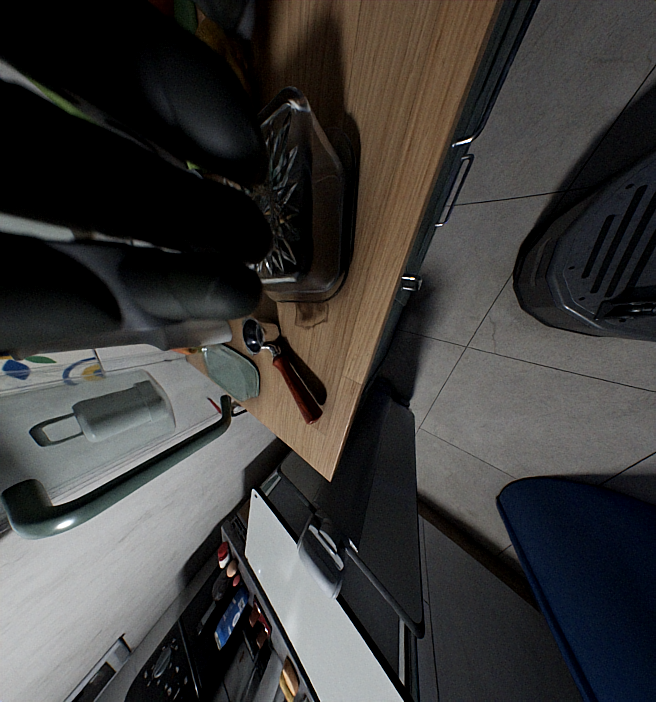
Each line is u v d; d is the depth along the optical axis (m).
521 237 0.625
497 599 0.797
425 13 0.111
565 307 0.463
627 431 0.615
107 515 0.514
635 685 0.431
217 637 0.656
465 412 0.842
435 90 0.114
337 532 0.286
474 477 0.895
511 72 0.579
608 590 0.502
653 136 0.495
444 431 0.918
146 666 0.659
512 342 0.695
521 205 0.611
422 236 0.393
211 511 0.901
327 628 0.334
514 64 0.574
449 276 0.751
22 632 0.476
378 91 0.128
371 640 0.273
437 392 0.888
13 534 0.394
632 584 0.493
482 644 0.691
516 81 0.576
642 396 0.584
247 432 0.920
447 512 1.023
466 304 0.742
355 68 0.133
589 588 0.520
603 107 0.518
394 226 0.140
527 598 0.839
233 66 0.159
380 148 0.134
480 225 0.669
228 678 0.692
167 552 0.754
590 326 0.456
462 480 0.931
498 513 0.879
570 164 0.554
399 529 0.334
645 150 0.502
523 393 0.716
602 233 0.415
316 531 0.297
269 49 0.165
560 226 0.480
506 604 0.792
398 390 1.003
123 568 0.618
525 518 0.701
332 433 0.241
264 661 0.698
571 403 0.658
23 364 0.317
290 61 0.157
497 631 0.725
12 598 0.435
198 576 0.980
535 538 0.650
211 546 1.021
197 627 0.694
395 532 0.328
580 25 0.519
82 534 0.486
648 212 0.388
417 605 0.262
